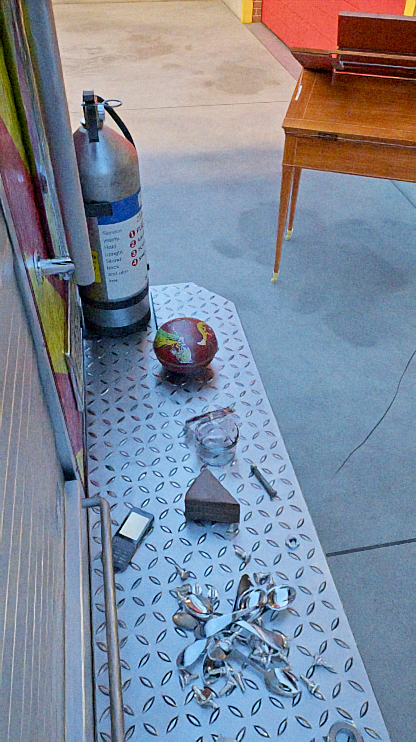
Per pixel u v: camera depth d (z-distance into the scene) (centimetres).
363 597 151.7
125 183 116.5
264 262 270.4
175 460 115.7
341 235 289.7
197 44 550.9
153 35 573.5
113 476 112.6
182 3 684.2
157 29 591.4
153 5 674.2
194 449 117.8
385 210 309.7
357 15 186.4
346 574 156.4
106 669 86.6
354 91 219.2
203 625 87.4
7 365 58.6
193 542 102.3
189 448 118.0
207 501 100.9
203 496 101.5
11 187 66.9
